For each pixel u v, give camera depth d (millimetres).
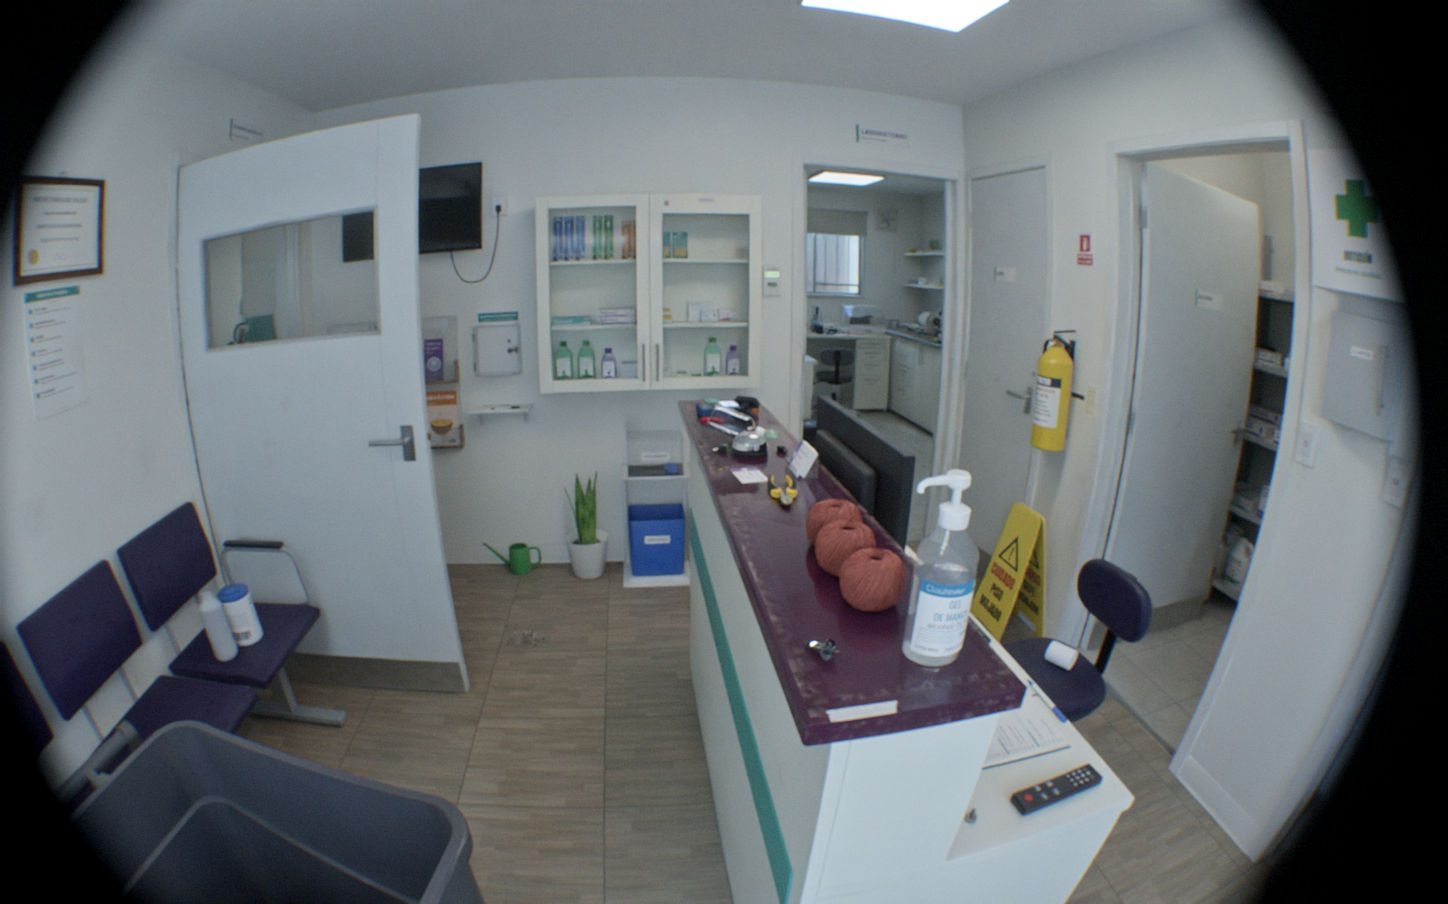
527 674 2373
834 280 7045
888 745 609
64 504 1133
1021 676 1101
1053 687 1453
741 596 1150
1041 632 2467
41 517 1027
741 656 1160
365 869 762
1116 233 1903
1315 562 1084
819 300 7011
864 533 866
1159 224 1852
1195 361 2023
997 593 2518
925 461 5126
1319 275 943
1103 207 1958
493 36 2020
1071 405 2323
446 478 3190
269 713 1887
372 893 769
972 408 3184
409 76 2337
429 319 2949
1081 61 1853
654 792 1775
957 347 3248
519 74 2553
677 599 2995
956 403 3335
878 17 1851
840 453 1324
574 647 2578
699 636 1951
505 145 2763
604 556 3204
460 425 3080
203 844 691
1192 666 2081
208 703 1321
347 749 1821
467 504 3240
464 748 1918
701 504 1786
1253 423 2276
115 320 1359
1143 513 2183
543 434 3179
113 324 1351
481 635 2632
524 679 2339
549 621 2776
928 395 5896
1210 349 2016
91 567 1210
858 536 861
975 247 3002
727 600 1328
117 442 1401
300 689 2101
